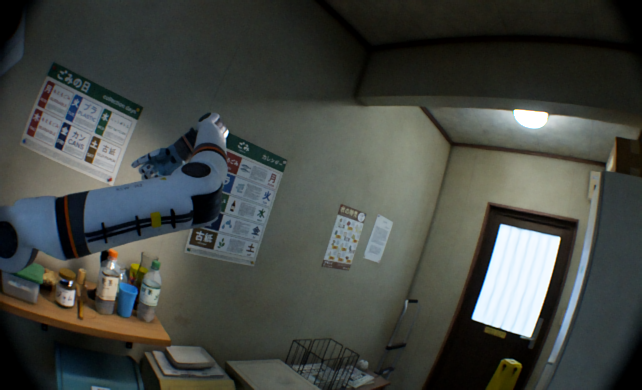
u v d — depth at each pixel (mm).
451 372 2157
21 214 266
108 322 732
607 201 776
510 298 2074
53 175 786
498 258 2251
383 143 2010
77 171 854
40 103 703
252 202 1404
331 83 1624
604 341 633
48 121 740
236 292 1406
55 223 300
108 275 768
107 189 381
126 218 378
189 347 1200
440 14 1268
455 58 1378
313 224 1687
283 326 1644
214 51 1153
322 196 1703
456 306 2279
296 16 1394
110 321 744
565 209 1895
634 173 733
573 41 938
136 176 1023
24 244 261
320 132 1624
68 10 686
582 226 1759
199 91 1146
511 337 1940
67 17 693
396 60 1632
